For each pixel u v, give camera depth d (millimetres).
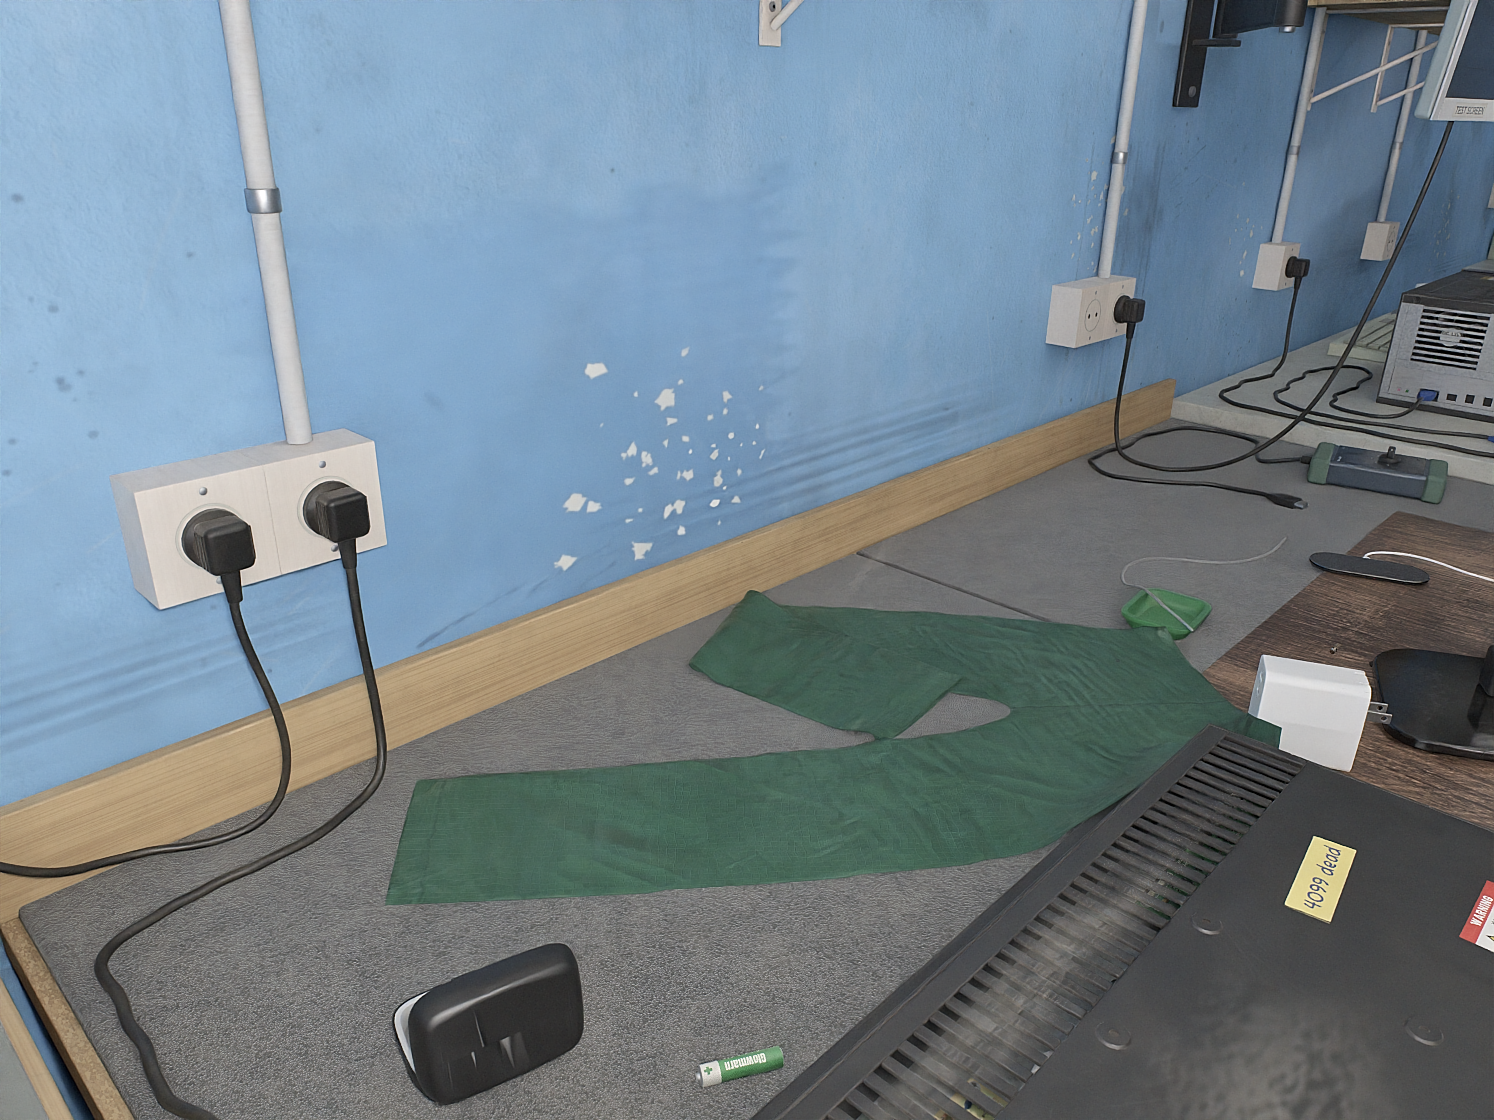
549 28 760
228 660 721
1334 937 536
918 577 1102
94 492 632
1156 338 1640
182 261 631
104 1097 530
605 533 936
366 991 581
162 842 696
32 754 648
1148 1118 439
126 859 664
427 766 778
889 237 1103
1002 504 1307
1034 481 1389
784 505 1103
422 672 806
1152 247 1544
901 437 1221
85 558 639
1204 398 1722
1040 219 1304
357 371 730
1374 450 1525
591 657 929
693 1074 535
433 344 765
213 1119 499
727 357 983
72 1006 571
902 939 624
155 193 611
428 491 796
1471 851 600
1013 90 1188
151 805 684
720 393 989
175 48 598
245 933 619
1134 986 505
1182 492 1359
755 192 950
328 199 683
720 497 1029
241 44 603
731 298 965
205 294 646
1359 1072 460
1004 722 842
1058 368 1442
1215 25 1416
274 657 745
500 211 774
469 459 814
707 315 950
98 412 622
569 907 644
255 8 621
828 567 1122
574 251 829
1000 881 672
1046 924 600
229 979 587
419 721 817
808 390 1079
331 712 760
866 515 1168
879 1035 477
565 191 808
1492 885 573
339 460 694
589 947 614
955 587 1083
